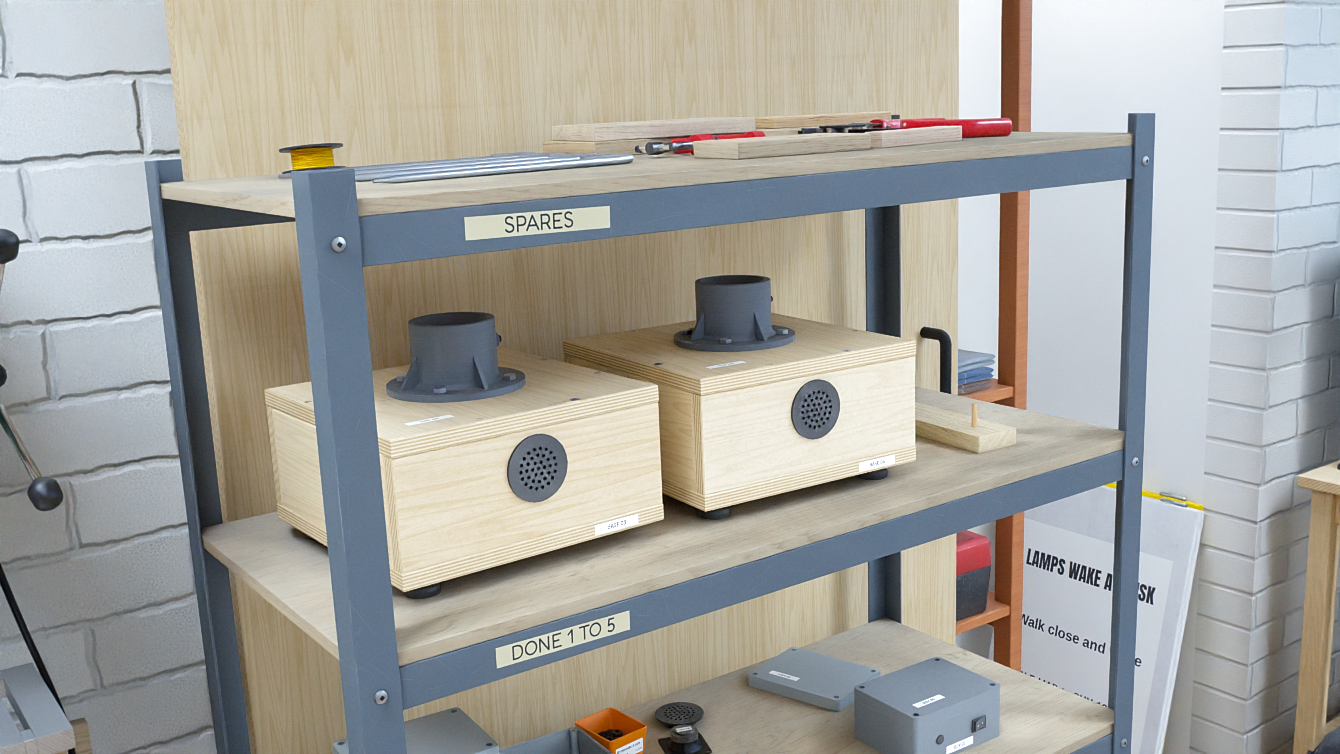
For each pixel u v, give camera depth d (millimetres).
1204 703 2736
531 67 1427
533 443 1066
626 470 1131
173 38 1210
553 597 1038
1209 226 2560
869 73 1712
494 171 1073
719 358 1237
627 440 1127
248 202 969
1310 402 2626
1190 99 2550
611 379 1166
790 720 1529
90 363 1276
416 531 1015
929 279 1833
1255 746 2707
